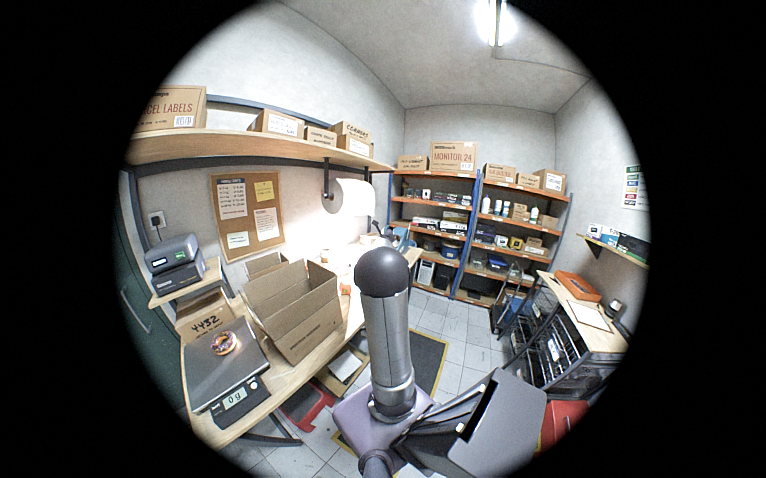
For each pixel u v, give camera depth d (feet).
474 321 4.637
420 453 0.238
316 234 3.513
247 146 1.259
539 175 3.261
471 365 2.956
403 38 1.737
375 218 5.887
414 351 3.692
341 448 1.089
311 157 2.468
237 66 0.722
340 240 4.359
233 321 1.222
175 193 0.809
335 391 2.139
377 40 1.857
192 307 0.928
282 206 2.557
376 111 4.223
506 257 5.500
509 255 5.397
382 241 1.466
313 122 2.432
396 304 0.681
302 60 1.534
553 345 1.245
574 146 1.830
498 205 4.198
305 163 2.625
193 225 1.152
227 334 0.955
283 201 2.550
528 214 3.638
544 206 3.967
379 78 3.659
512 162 4.315
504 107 3.570
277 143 1.439
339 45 1.896
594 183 1.342
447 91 3.921
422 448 0.236
